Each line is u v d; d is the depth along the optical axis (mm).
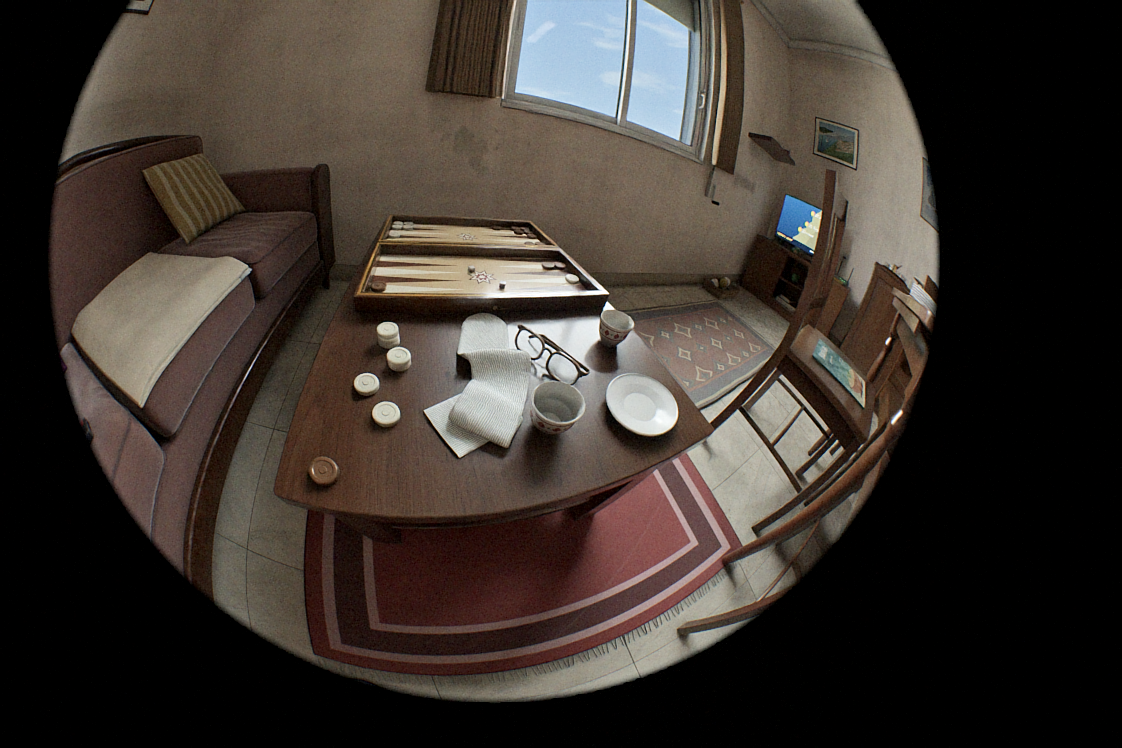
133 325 176
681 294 1644
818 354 340
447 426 271
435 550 343
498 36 882
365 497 173
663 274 1710
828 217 295
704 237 1674
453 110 1077
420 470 216
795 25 642
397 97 1004
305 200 951
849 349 641
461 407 279
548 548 364
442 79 928
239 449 393
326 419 242
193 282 356
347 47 846
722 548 224
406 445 241
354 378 310
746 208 1667
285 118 912
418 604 202
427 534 378
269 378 657
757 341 1126
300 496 147
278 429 512
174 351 223
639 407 309
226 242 577
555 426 246
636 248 1574
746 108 1273
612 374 376
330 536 301
